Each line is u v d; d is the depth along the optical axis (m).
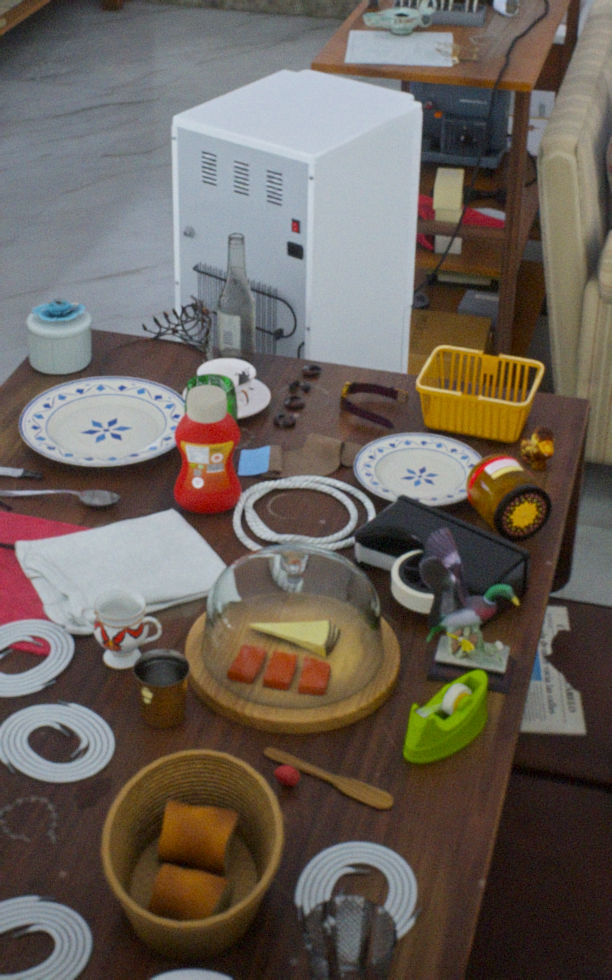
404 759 1.811
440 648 1.941
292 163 2.712
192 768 1.709
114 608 1.971
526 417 2.438
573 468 2.347
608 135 3.671
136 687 1.922
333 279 2.831
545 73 4.284
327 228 2.769
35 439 2.383
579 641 2.445
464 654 1.914
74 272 4.717
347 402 2.472
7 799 1.759
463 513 2.245
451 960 1.564
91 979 1.546
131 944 1.583
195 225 2.908
